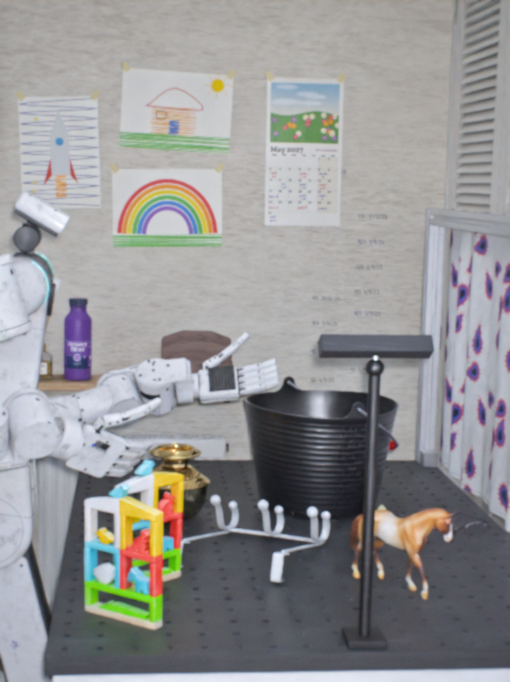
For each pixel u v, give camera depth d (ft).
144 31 10.482
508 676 6.003
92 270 10.710
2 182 10.529
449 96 10.811
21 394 6.587
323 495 8.089
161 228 10.717
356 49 10.689
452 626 6.246
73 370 10.446
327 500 8.101
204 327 10.879
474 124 10.191
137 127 10.579
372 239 10.929
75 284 10.711
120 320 10.794
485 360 8.778
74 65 10.460
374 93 10.757
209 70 10.583
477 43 10.110
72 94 10.491
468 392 9.020
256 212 10.790
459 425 9.394
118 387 8.271
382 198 10.889
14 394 6.593
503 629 6.223
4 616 7.433
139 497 8.609
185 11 10.495
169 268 10.777
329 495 8.091
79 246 10.670
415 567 7.197
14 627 7.450
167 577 6.838
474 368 8.931
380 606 6.514
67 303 10.726
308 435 7.975
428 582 6.930
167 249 10.753
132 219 10.680
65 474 10.614
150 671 5.778
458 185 10.628
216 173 10.702
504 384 8.282
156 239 10.725
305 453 8.018
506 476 8.264
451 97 10.743
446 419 9.787
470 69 10.208
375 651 5.883
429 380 9.832
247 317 10.907
